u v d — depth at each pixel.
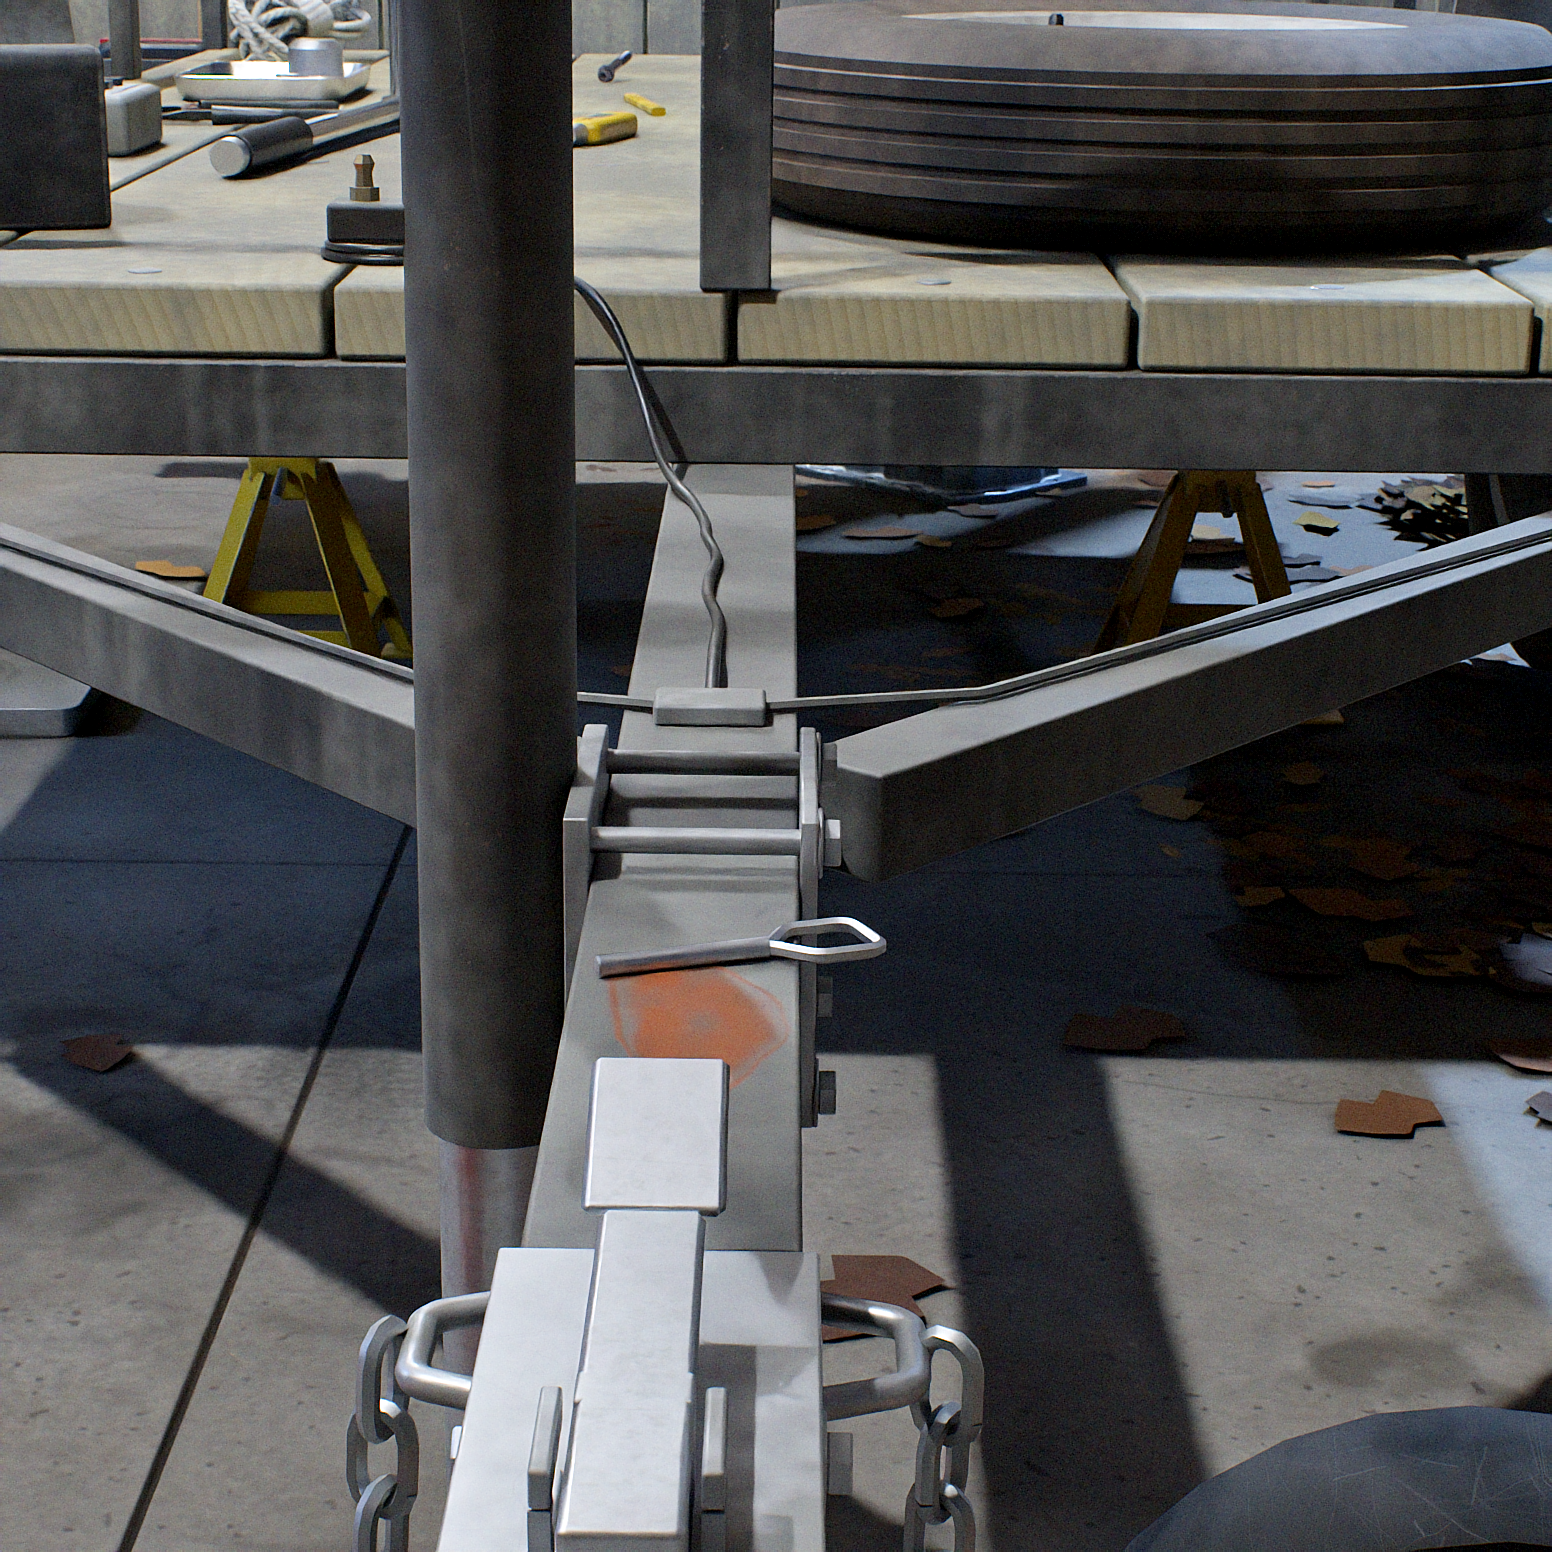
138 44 2.757
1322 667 1.200
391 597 2.607
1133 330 1.496
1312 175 1.578
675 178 1.967
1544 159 1.671
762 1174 0.683
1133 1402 1.378
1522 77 1.643
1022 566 3.013
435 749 0.896
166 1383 1.382
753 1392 0.577
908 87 1.609
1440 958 1.937
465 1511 0.534
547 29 0.836
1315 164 1.576
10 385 1.472
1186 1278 1.499
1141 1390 1.389
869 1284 1.483
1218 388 1.471
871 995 1.868
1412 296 1.473
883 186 1.635
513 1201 0.940
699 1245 0.586
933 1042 1.795
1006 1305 1.469
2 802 2.221
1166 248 1.610
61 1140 1.637
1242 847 2.155
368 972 1.894
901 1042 1.794
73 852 2.112
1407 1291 1.489
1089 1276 1.500
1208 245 1.606
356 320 1.465
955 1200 1.583
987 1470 1.318
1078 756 1.077
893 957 1.933
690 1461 0.508
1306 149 1.576
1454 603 1.276
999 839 2.169
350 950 1.931
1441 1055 1.786
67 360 1.468
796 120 1.684
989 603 2.861
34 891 2.032
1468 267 1.584
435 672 0.889
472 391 0.857
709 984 0.796
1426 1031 1.823
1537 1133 1.678
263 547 3.048
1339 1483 0.848
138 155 2.064
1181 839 2.175
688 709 1.032
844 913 2.012
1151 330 1.466
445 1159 0.945
